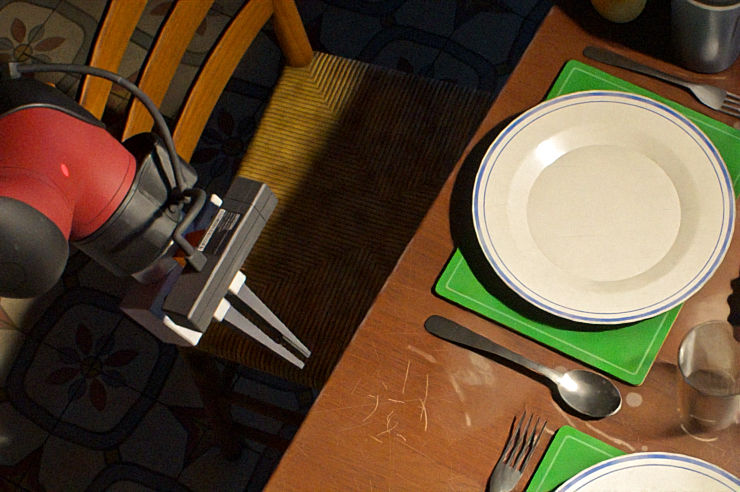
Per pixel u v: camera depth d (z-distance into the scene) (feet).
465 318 5.333
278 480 5.131
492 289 5.348
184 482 7.767
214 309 4.289
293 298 6.522
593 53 5.690
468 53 8.635
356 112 6.833
